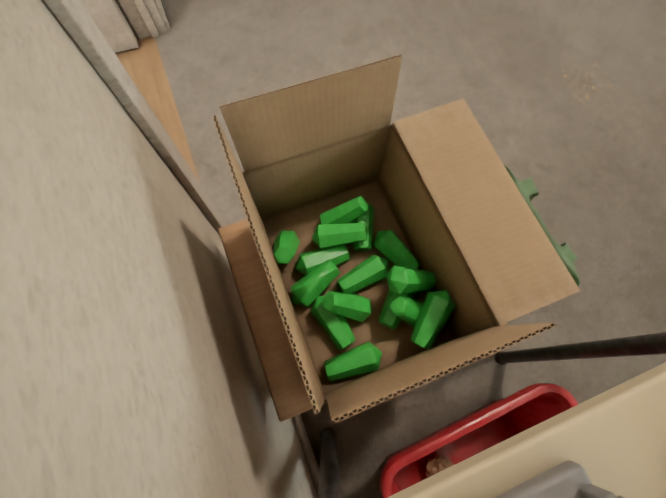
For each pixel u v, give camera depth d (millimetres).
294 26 1321
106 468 161
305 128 441
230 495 293
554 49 1333
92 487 149
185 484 226
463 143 485
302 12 1344
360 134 491
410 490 235
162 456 212
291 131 436
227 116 382
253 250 596
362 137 499
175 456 227
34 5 263
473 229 447
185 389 281
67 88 268
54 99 241
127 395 199
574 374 970
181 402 265
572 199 1138
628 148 1206
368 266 555
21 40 226
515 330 343
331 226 554
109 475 161
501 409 701
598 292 1045
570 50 1334
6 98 188
